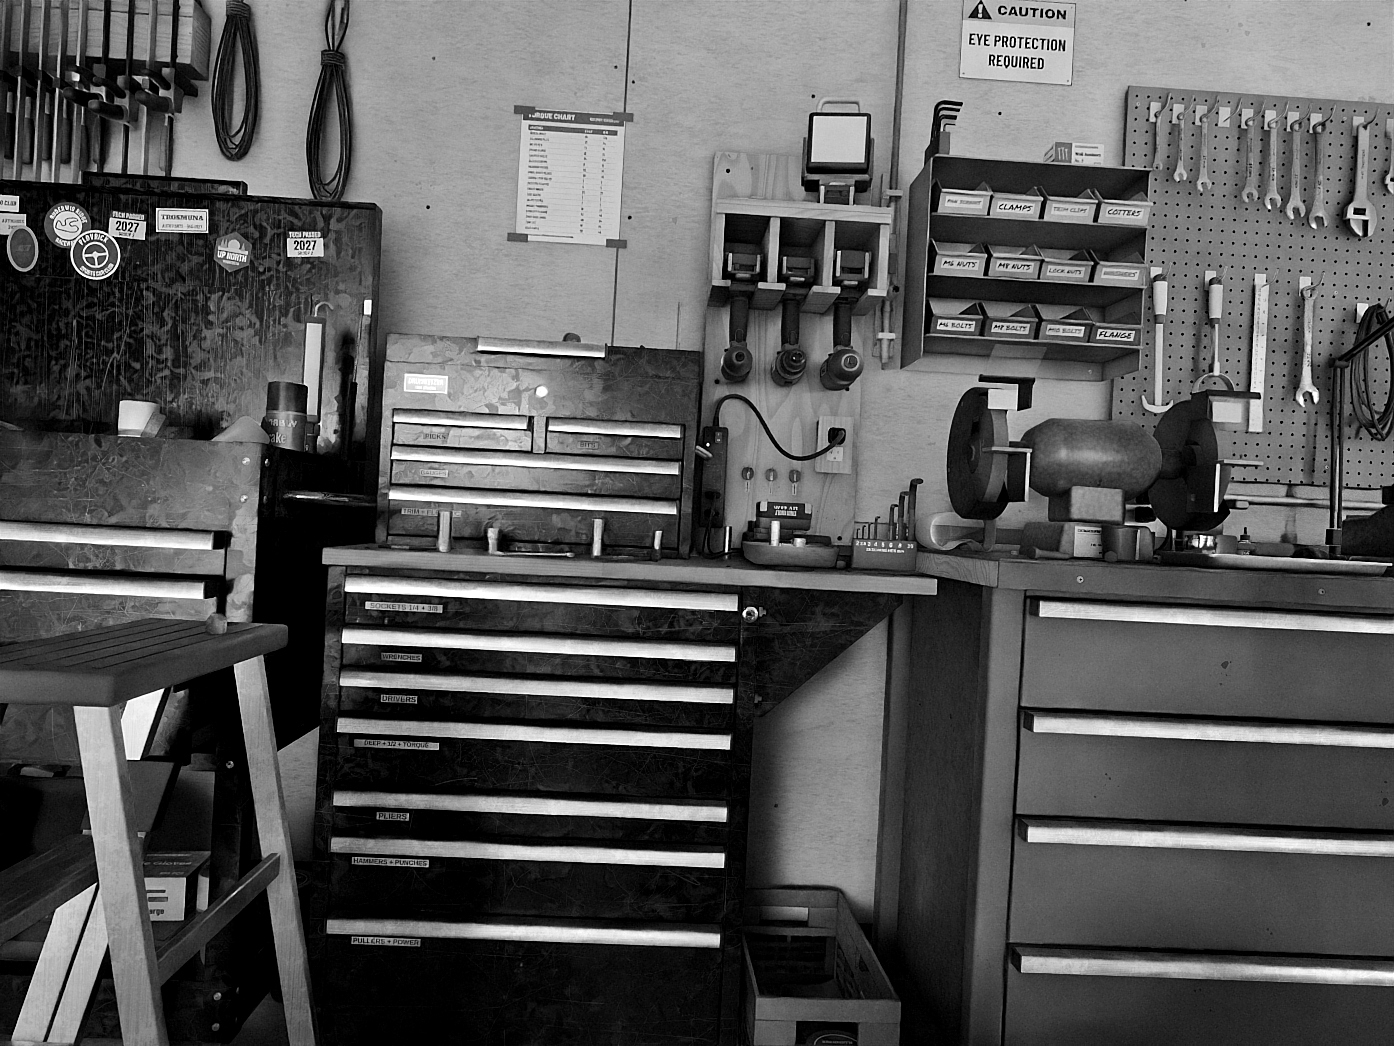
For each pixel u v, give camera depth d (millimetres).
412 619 1512
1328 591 1437
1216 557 1447
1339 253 2131
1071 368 2128
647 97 2102
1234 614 1436
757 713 1610
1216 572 1431
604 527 1753
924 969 1827
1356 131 2131
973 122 2127
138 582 1357
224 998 1408
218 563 1409
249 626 1207
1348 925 1473
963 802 1657
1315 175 2107
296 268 1937
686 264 2104
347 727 1478
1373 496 2158
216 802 1408
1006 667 1455
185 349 1929
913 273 2044
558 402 1750
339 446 1952
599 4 2098
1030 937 1455
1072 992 1458
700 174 2106
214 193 1885
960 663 1712
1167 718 1460
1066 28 2132
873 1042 1564
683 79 2105
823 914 2026
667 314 2103
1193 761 1465
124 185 1916
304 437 1690
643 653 1494
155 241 1926
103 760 879
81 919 1223
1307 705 1471
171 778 1232
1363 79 2159
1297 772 1470
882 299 2094
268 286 1936
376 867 1510
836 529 2096
